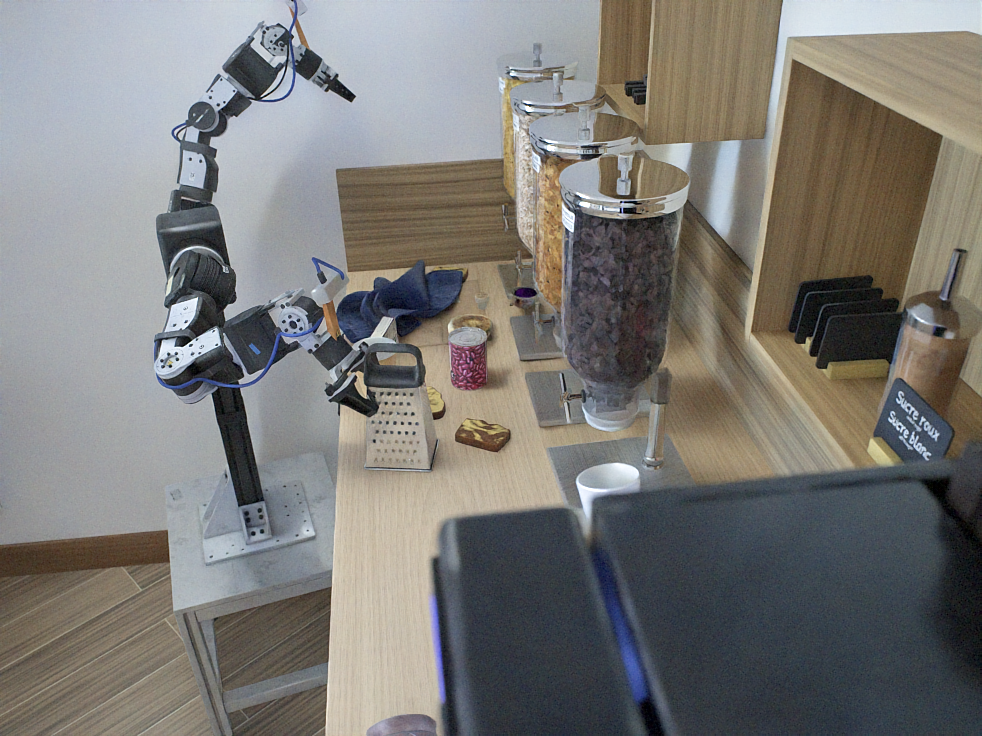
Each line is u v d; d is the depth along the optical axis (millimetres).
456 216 2099
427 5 1853
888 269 993
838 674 282
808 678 281
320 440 2427
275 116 1940
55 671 2242
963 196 887
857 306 912
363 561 1280
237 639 2325
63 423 2299
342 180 2017
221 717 2001
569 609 311
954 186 901
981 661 284
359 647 1142
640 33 1608
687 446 1499
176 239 1579
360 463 1483
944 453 723
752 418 1496
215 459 2419
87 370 2223
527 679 286
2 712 2134
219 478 2171
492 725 271
